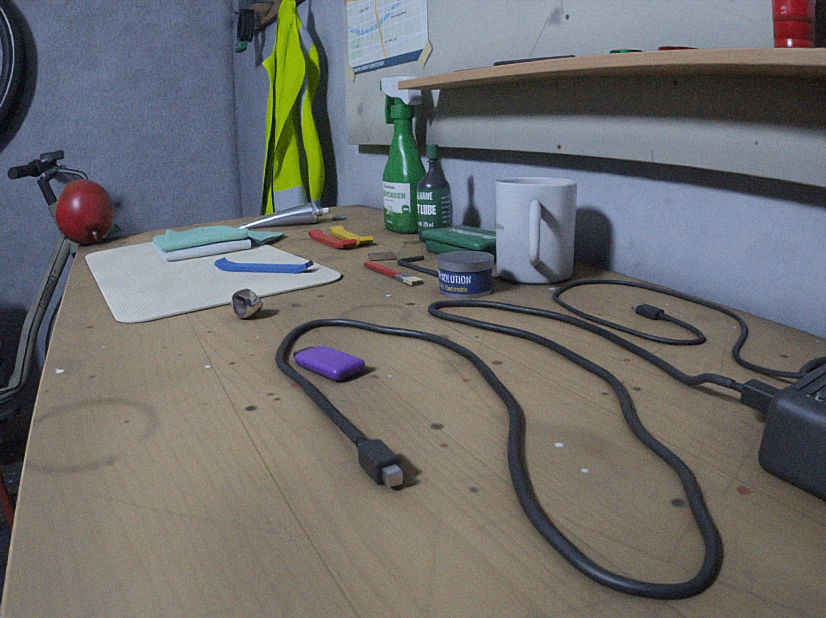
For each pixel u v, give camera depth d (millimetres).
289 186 1232
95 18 1750
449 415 323
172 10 1880
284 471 272
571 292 543
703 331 432
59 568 194
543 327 454
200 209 2144
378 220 971
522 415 320
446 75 651
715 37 412
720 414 305
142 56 1879
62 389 358
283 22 1181
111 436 300
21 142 1744
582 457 276
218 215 2184
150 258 745
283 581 200
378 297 544
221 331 466
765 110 390
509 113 676
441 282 543
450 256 546
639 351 389
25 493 241
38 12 1640
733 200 469
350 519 237
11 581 183
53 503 236
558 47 579
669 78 466
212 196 2154
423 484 261
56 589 183
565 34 566
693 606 175
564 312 488
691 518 222
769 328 432
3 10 1470
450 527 230
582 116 573
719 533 210
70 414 324
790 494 227
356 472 271
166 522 231
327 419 322
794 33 310
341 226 861
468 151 822
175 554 211
